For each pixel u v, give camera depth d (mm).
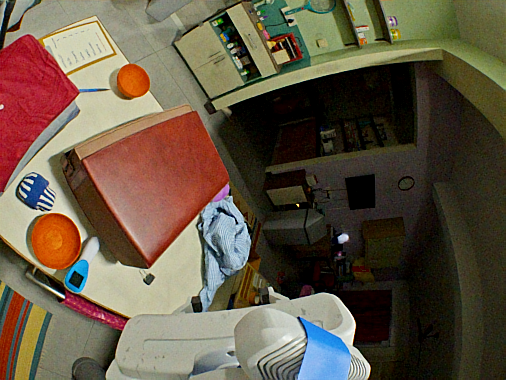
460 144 1664
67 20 713
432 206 2658
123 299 477
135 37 1281
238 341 72
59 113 298
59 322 705
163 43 1566
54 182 356
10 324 433
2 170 194
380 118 3593
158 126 453
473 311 1080
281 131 3991
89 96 432
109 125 496
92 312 447
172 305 622
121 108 529
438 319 2230
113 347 946
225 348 113
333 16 1333
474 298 1155
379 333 4324
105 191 326
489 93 517
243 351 68
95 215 375
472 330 958
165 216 434
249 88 1807
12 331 426
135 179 385
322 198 3314
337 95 3727
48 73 261
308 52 1709
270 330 69
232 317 164
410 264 4228
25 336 486
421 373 2146
